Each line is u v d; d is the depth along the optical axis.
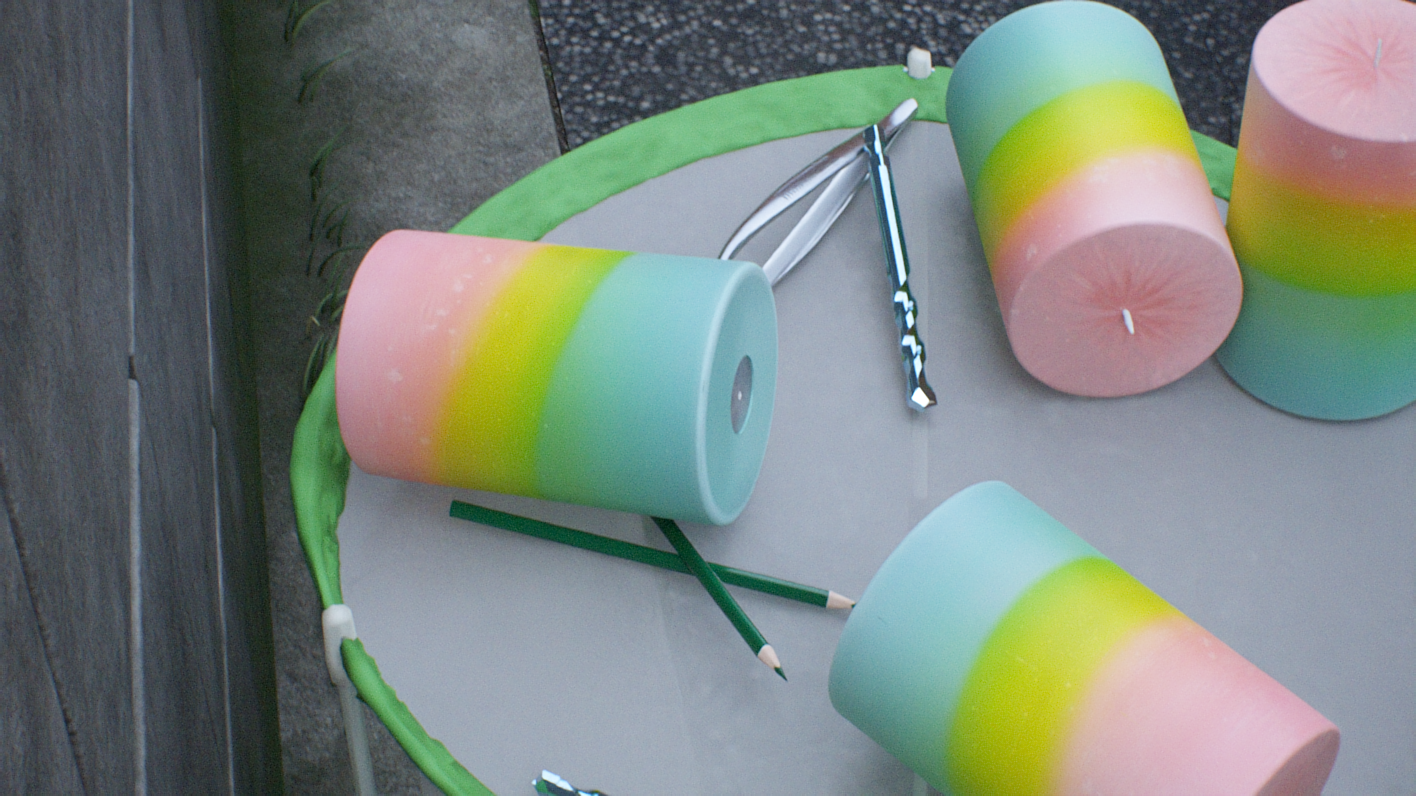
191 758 0.755
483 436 0.645
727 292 0.634
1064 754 0.553
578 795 0.609
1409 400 0.715
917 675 0.572
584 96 1.601
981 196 0.724
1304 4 0.688
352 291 0.655
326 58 1.634
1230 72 1.618
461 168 1.546
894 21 1.661
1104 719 0.551
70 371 0.586
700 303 0.631
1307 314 0.690
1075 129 0.704
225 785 0.884
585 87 1.608
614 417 0.631
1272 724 0.547
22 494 0.487
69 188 0.627
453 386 0.643
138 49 0.887
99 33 0.748
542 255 0.655
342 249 1.453
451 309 0.646
